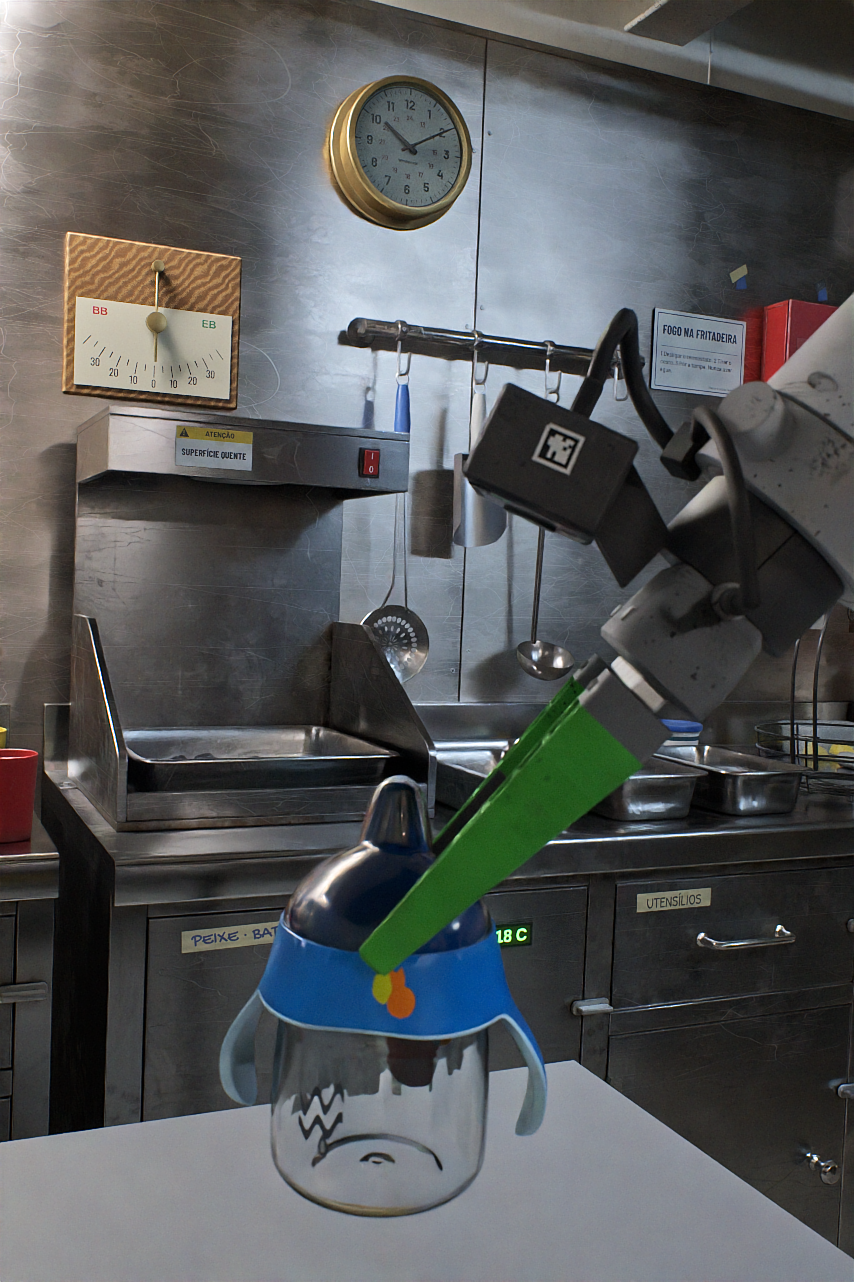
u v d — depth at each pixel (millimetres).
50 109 1817
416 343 2078
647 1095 1605
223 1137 786
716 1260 664
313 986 383
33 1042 1329
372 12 2010
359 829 1495
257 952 1374
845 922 1726
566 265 2185
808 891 1695
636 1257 663
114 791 1432
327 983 381
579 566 2235
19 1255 641
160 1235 666
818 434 360
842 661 2500
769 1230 697
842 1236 1760
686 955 1618
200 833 1435
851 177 2436
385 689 1717
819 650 1818
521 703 2177
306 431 1620
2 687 1838
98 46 1839
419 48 2047
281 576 1886
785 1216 714
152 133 1879
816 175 2400
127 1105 1324
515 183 2135
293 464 1615
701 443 410
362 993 377
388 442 1668
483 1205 713
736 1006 1656
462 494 2072
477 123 2099
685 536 382
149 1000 1327
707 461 393
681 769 1692
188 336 1902
